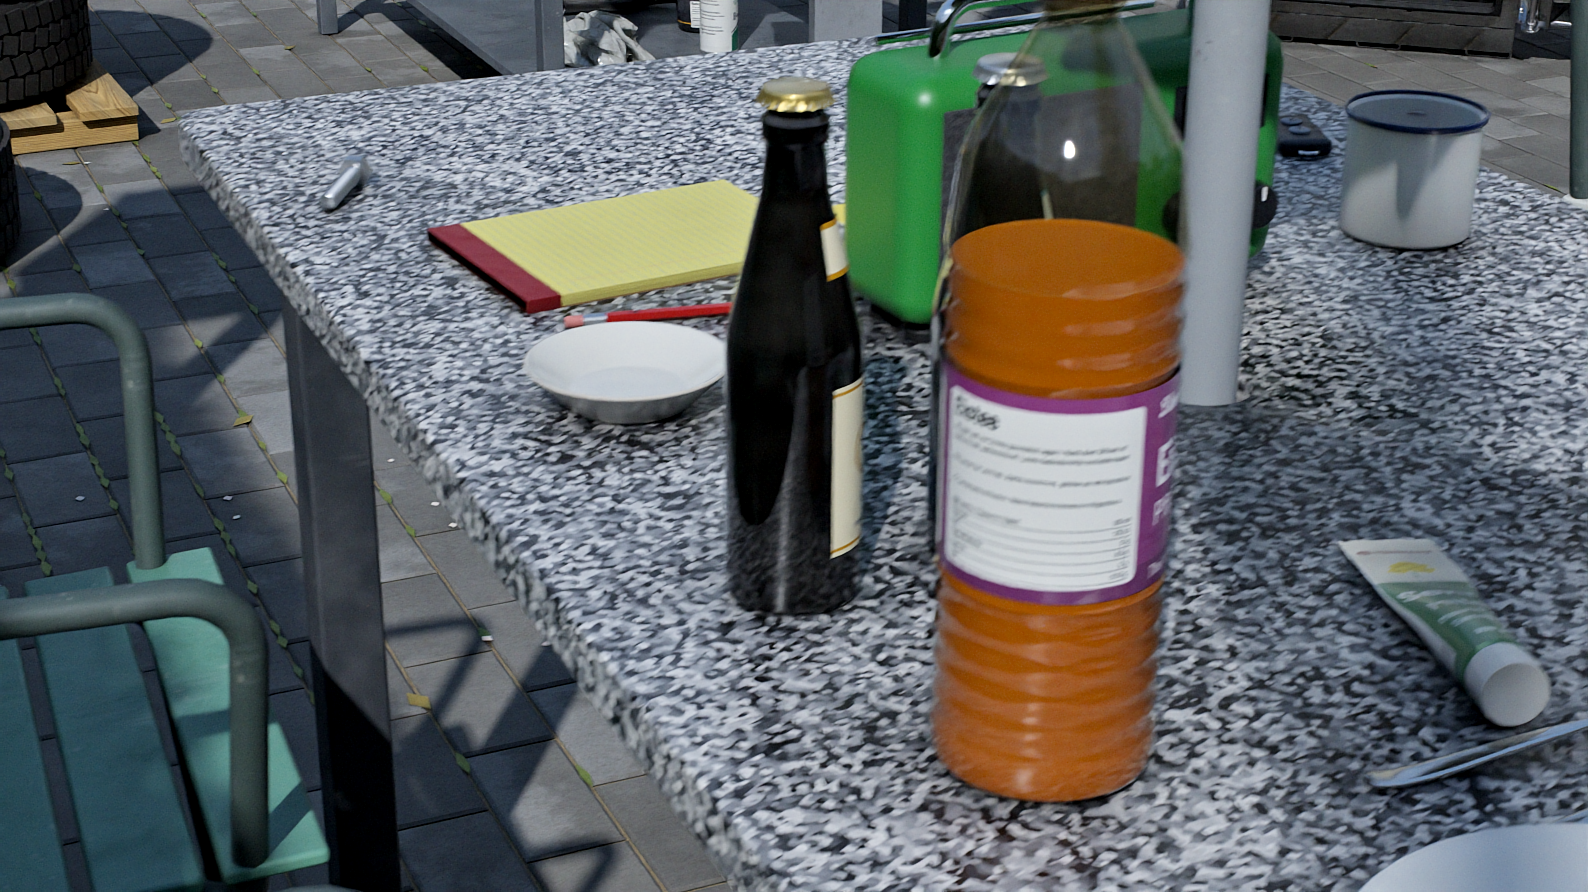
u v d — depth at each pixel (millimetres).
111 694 1593
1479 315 1414
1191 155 1253
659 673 1019
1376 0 4825
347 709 1901
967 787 938
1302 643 1047
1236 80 1227
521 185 1628
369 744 1921
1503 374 1331
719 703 996
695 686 1009
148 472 1739
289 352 1806
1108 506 873
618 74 1886
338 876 1964
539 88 1848
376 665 1898
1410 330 1391
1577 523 1158
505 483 1192
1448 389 1311
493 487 1188
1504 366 1342
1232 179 1248
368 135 1732
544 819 2292
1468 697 1005
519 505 1169
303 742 2417
